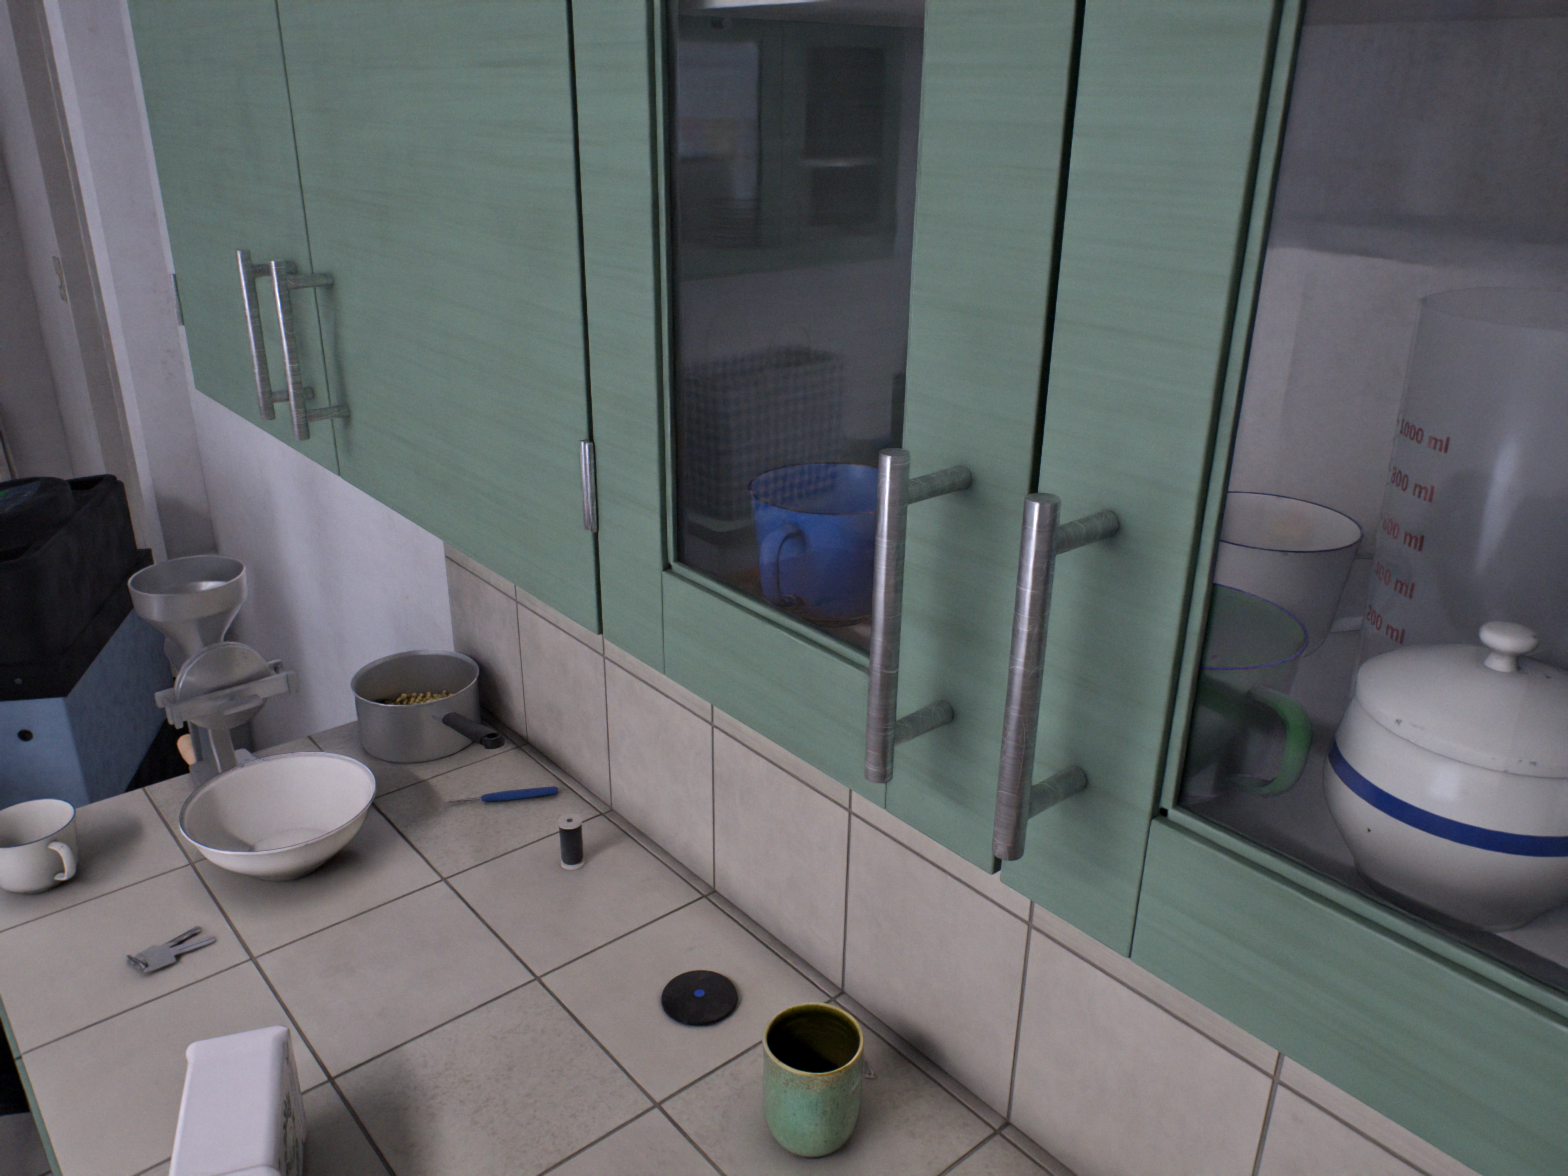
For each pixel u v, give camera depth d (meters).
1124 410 0.375
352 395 0.881
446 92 0.662
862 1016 1.103
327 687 2.217
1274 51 0.318
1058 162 0.372
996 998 0.964
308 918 1.225
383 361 0.821
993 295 0.404
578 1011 1.106
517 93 0.606
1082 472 0.393
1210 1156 0.830
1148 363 0.364
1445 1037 0.343
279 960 1.166
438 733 1.502
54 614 1.924
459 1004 1.113
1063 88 0.364
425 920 1.224
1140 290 0.361
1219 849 0.390
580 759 1.446
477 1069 1.039
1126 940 0.427
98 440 3.322
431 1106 1.001
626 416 0.599
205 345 1.147
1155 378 0.364
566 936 1.203
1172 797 0.402
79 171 2.324
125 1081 1.023
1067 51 0.361
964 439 0.429
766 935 1.208
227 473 2.395
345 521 1.922
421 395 0.786
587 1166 0.947
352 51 0.742
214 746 1.451
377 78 0.724
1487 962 0.333
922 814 0.497
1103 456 0.385
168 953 1.163
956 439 0.432
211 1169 0.801
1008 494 0.420
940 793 0.485
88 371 3.252
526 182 0.620
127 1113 0.991
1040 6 0.364
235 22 0.883
